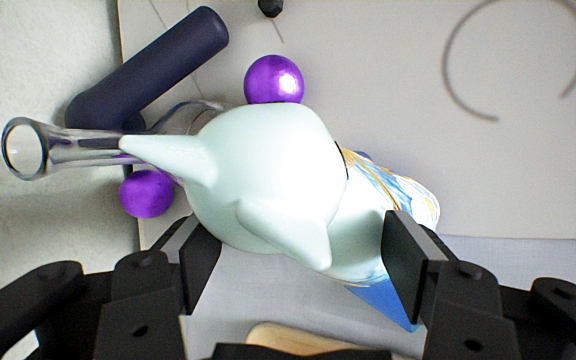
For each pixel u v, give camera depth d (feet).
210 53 0.738
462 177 0.666
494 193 0.651
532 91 0.605
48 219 0.774
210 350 0.954
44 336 0.224
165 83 0.732
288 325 0.854
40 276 0.219
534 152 0.618
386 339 0.771
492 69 0.621
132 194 0.788
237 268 0.879
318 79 0.733
